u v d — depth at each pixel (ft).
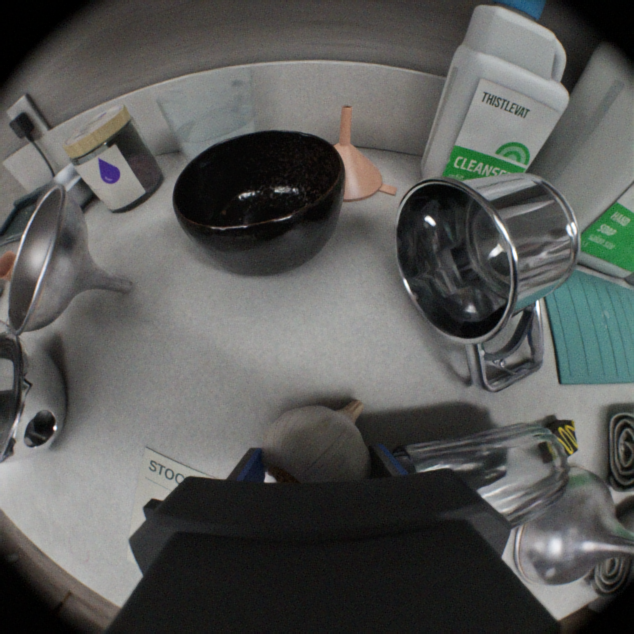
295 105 0.754
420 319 0.614
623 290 0.668
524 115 0.410
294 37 0.524
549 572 0.272
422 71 0.589
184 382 0.544
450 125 0.532
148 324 0.600
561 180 0.554
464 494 0.181
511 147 0.510
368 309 0.623
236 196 0.661
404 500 0.188
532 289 0.359
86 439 0.466
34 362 0.394
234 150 0.554
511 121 0.441
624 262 0.570
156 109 0.714
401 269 0.625
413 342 0.590
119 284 0.589
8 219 0.801
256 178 0.658
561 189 0.562
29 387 0.352
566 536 0.289
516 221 0.319
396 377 0.558
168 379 0.545
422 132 0.795
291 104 0.751
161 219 0.755
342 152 0.698
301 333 0.597
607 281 0.680
